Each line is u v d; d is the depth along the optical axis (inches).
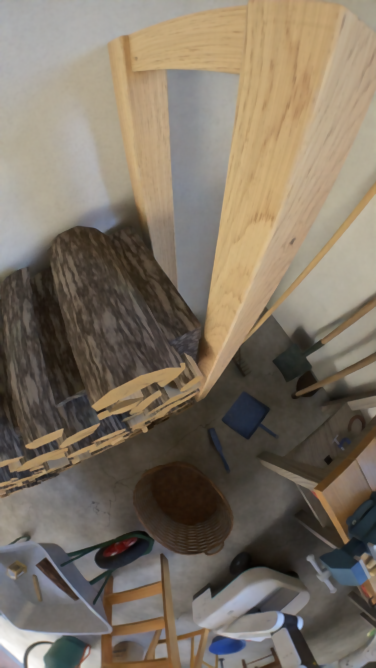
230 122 12.60
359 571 9.47
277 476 48.26
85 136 9.36
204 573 38.28
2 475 11.97
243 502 46.09
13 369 10.50
